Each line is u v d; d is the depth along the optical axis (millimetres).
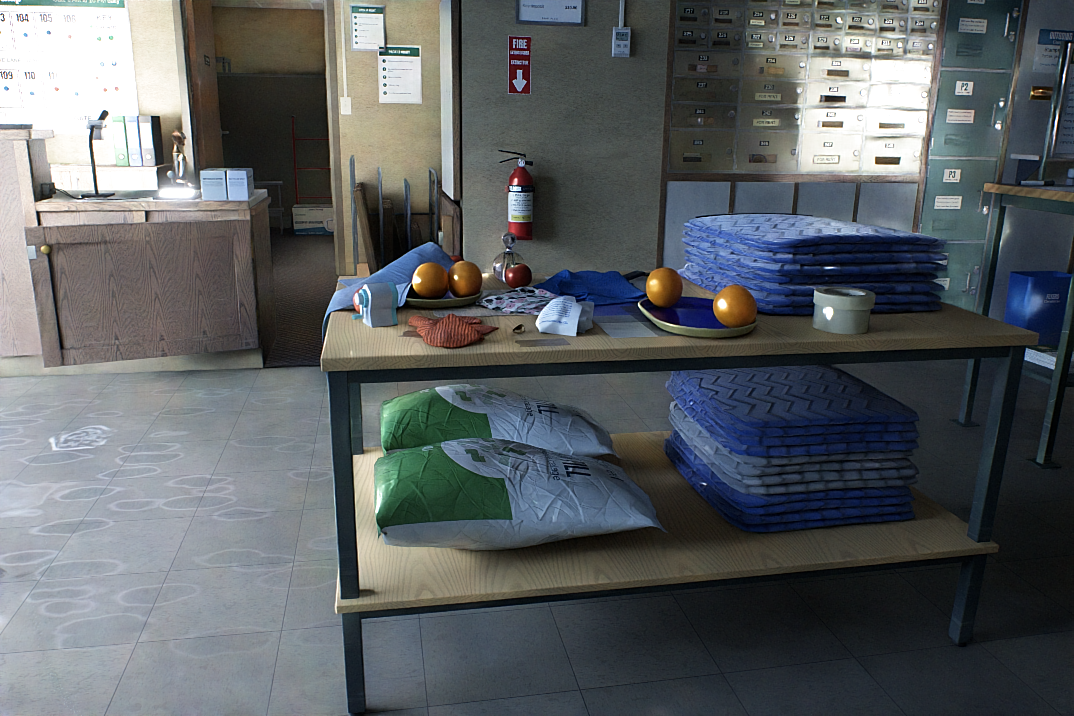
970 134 4072
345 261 6067
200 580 2027
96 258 3301
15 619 1848
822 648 1802
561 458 1691
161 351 3489
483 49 3538
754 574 1625
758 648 1799
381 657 1749
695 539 1733
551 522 1576
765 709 1609
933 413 3321
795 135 3904
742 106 3816
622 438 2288
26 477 2585
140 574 2047
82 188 5213
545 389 3545
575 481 1613
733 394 1877
